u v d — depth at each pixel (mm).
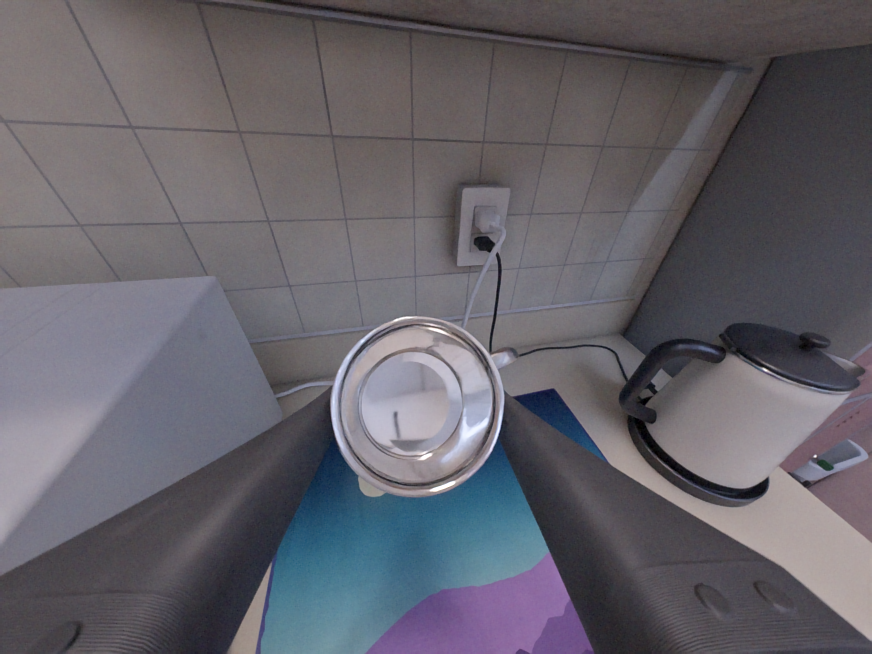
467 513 375
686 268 582
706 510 394
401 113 350
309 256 422
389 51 315
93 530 52
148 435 205
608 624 52
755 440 346
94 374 197
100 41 262
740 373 339
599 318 665
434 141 377
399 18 306
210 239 377
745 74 431
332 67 311
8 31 247
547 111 390
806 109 406
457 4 259
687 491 408
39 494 140
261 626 286
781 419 325
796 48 335
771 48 340
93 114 287
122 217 340
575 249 542
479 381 134
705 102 440
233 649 274
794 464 807
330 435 112
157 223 352
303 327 490
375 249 442
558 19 281
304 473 86
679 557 53
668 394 432
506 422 111
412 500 385
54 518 144
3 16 243
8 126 278
